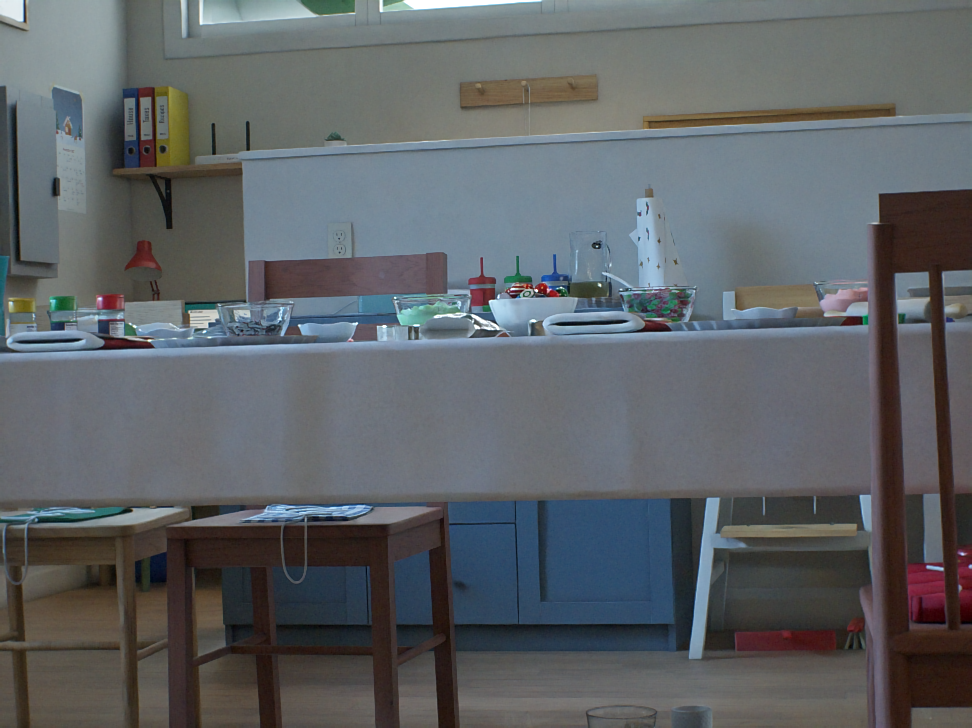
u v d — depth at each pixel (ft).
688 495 8.000
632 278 18.033
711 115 23.374
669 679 15.119
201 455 8.430
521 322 9.639
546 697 14.473
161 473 8.468
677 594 16.751
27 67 22.115
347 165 18.584
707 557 16.177
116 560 12.216
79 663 16.862
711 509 16.239
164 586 22.845
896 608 6.428
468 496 8.189
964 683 6.424
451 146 18.352
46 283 22.448
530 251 18.227
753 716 13.440
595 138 18.074
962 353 7.777
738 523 17.843
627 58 23.650
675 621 16.567
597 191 18.096
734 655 16.236
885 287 6.310
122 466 8.504
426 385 8.227
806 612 17.696
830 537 15.971
